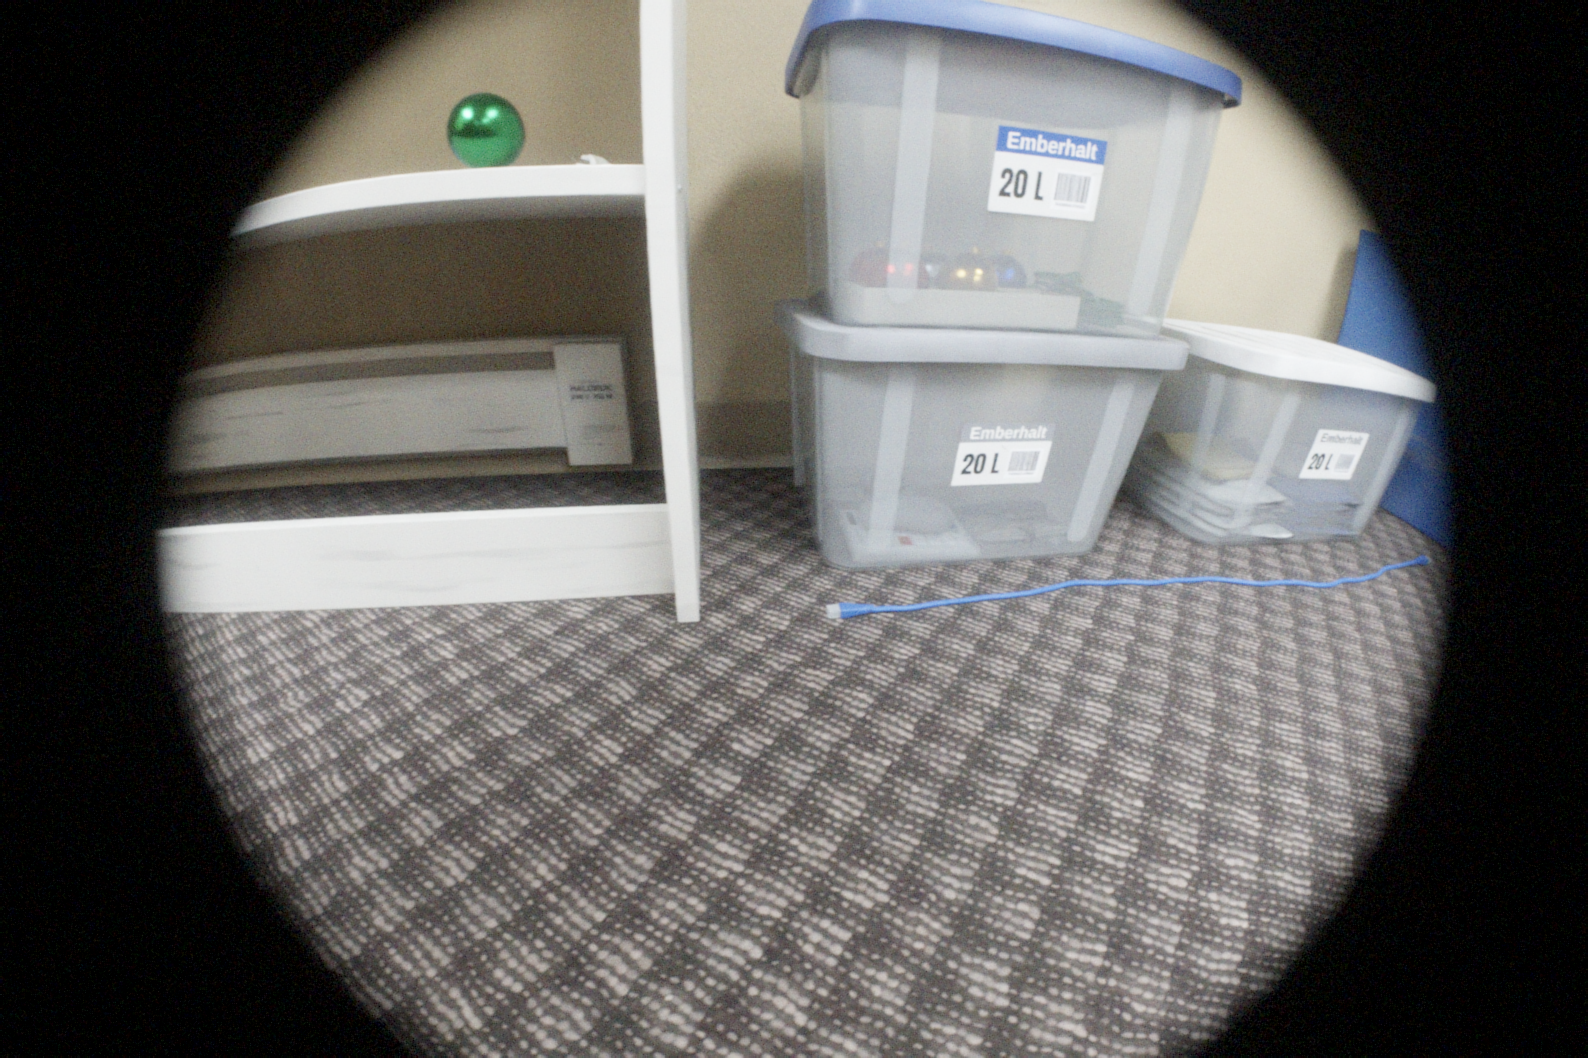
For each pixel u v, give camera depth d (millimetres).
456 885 285
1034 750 392
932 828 336
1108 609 553
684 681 443
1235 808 343
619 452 763
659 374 406
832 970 261
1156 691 447
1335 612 554
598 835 322
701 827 331
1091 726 413
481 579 511
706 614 523
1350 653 489
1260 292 869
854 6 353
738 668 459
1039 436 548
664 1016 238
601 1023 232
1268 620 540
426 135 599
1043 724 414
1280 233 823
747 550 632
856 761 380
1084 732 407
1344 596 584
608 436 750
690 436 506
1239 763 377
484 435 722
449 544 490
